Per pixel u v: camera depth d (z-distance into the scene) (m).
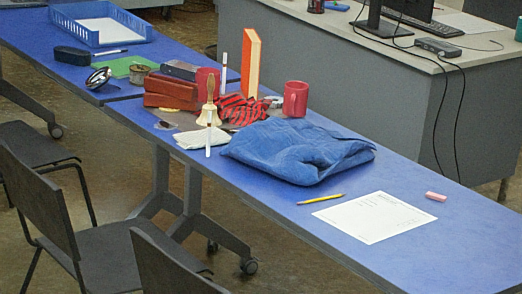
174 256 3.067
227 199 4.512
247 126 2.979
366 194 2.862
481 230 2.722
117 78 3.500
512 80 4.392
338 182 2.917
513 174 4.721
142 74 3.441
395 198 2.853
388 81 4.241
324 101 4.589
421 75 4.088
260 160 2.923
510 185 4.938
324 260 4.092
